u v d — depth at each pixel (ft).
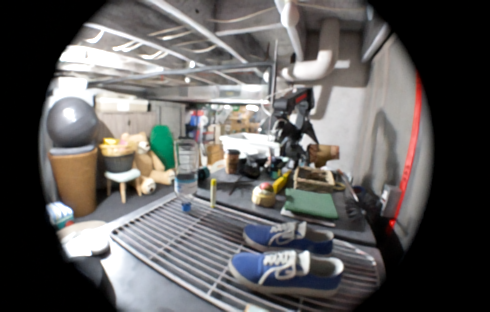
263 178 2.670
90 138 5.992
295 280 0.815
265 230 1.212
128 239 1.191
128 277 0.882
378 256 1.110
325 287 0.784
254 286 0.845
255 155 3.403
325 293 0.790
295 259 0.850
